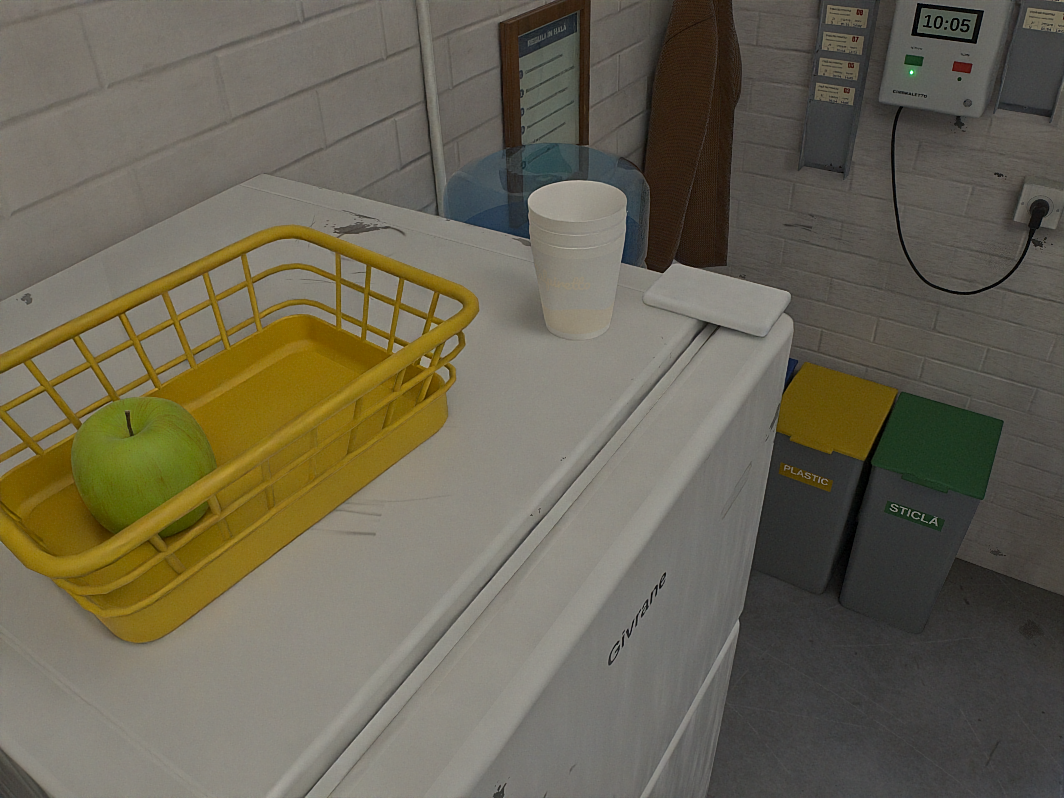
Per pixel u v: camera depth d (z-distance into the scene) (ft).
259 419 1.825
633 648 1.736
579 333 2.032
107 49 2.480
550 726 1.426
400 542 1.539
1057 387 6.238
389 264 1.782
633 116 5.655
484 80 4.133
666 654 2.019
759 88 6.290
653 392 1.956
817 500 6.702
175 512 1.215
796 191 6.569
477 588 1.506
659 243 6.108
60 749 1.221
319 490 1.544
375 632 1.380
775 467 6.759
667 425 1.797
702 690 2.664
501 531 1.552
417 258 2.419
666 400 1.870
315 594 1.448
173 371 2.011
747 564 2.607
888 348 6.849
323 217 2.670
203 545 1.531
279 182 2.918
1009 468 6.810
